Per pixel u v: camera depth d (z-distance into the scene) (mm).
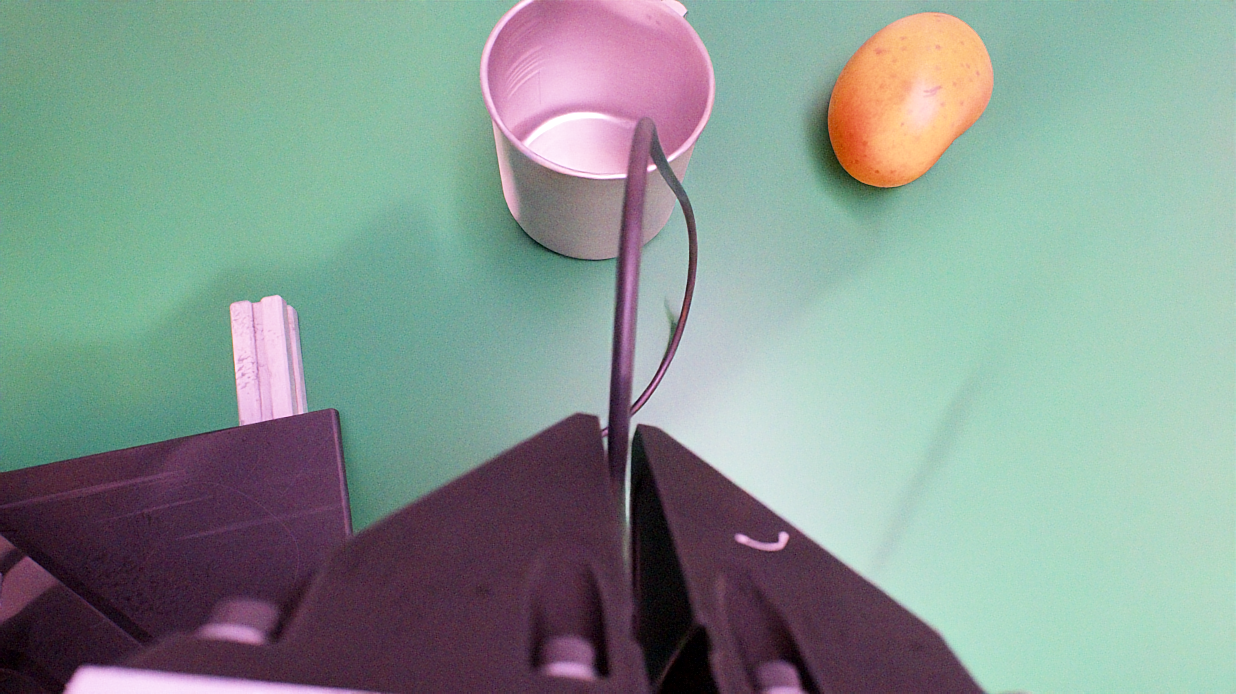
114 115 311
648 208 277
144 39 324
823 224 334
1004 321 329
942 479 303
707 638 68
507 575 68
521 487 86
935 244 338
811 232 332
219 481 246
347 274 301
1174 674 289
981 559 294
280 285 297
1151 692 286
